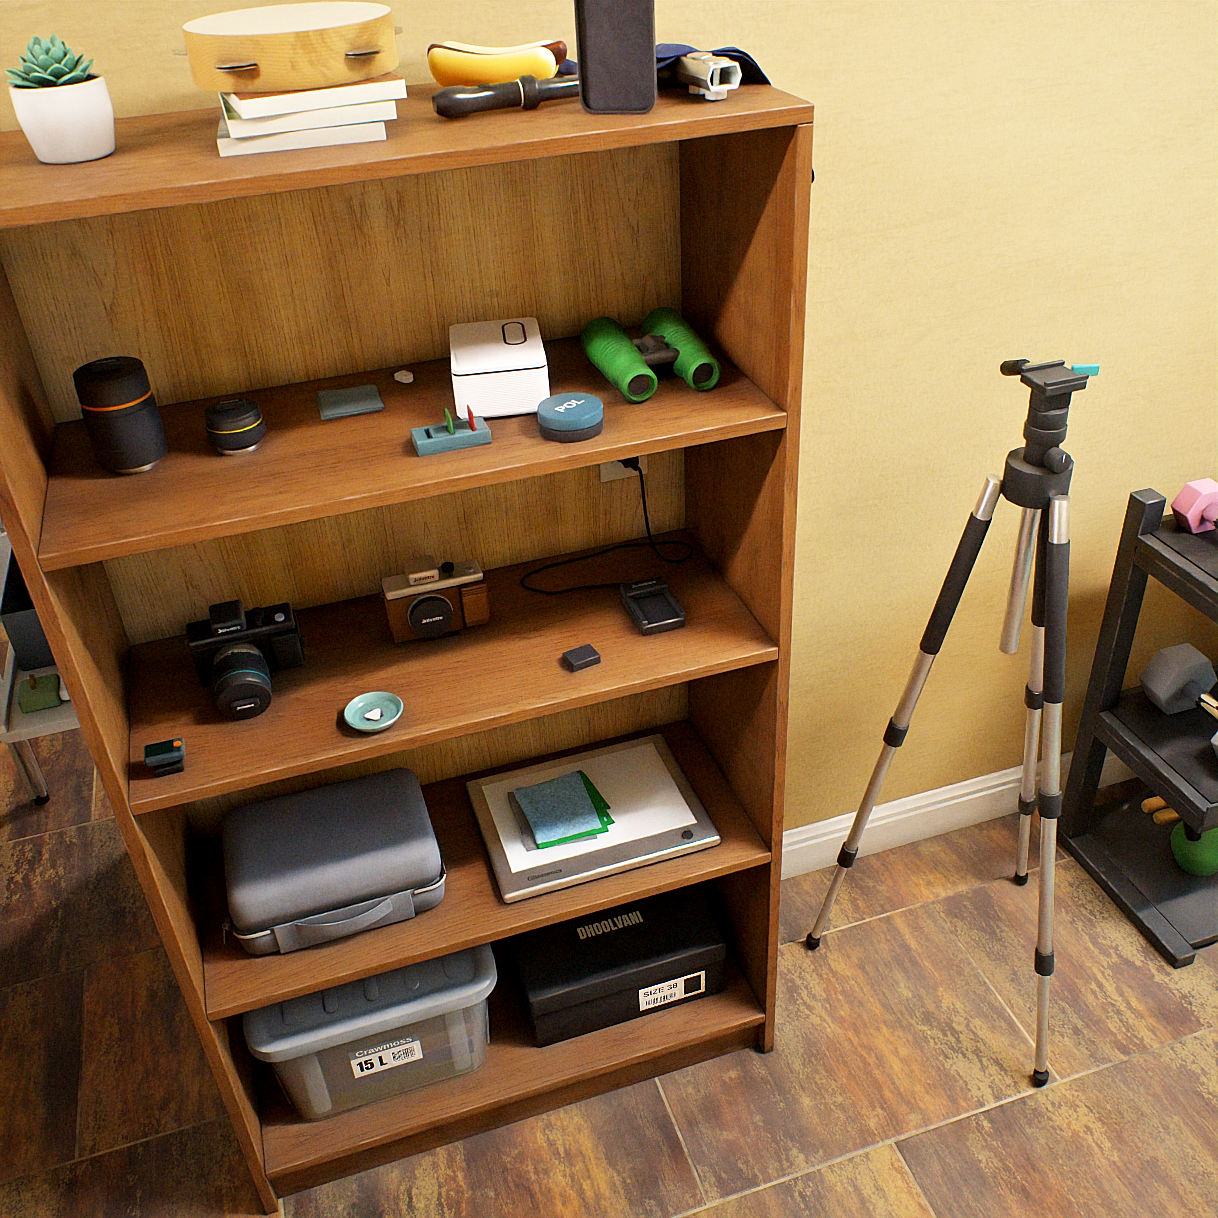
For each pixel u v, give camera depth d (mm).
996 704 2221
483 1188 1793
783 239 1239
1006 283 1744
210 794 1349
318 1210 1777
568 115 1159
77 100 1063
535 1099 1864
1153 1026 1965
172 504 1218
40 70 1057
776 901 1763
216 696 1407
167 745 1353
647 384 1356
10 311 1281
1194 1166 1765
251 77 1073
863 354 1731
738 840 1726
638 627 1543
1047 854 1713
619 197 1471
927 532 1948
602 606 1599
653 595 1585
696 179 1430
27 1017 2094
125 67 1260
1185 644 2078
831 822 2240
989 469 1919
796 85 1494
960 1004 2019
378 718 1409
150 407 1253
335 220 1381
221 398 1436
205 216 1335
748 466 1468
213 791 1348
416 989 1714
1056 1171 1770
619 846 1699
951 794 2302
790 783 2159
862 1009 2021
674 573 1657
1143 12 1589
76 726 1659
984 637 2118
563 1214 1753
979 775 2314
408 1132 1776
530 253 1473
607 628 1556
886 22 1488
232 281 1381
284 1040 1649
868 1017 2007
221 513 1197
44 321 1340
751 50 1454
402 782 1702
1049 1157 1788
